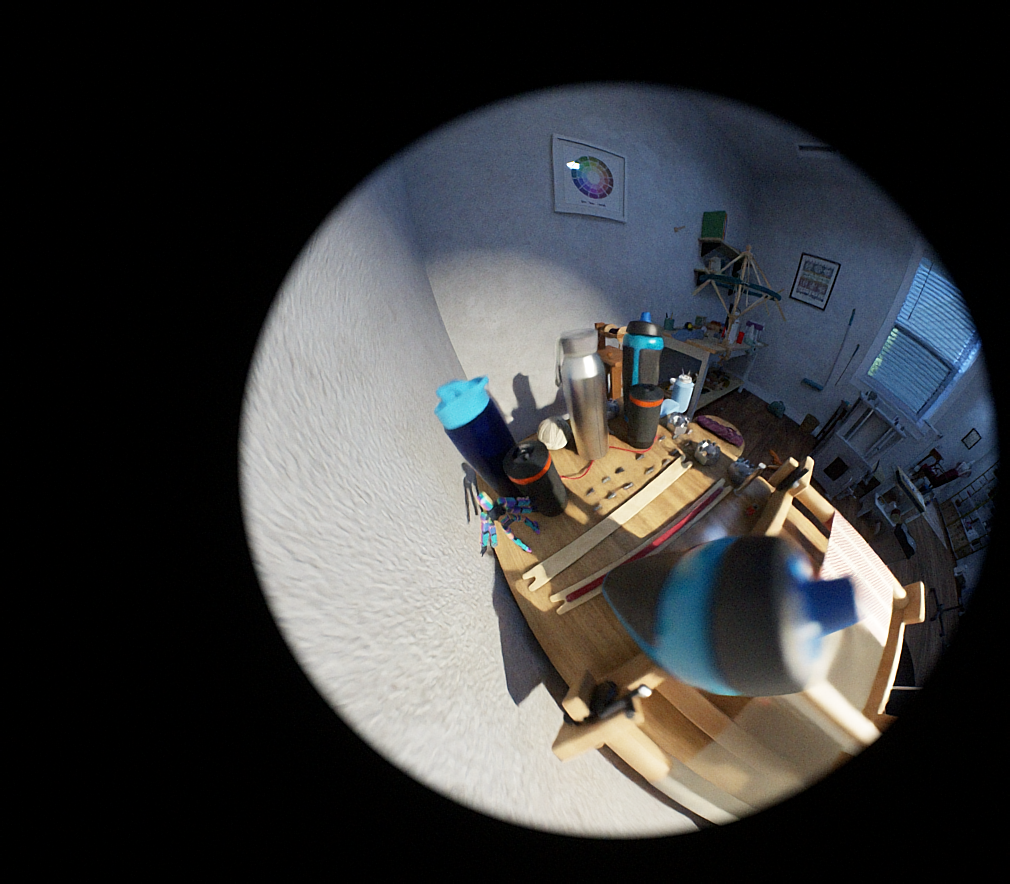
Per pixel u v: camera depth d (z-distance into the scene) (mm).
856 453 739
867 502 818
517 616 192
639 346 270
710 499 289
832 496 990
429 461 195
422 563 101
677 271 973
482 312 576
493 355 754
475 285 470
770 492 304
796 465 216
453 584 125
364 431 81
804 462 217
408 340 190
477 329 614
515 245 437
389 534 79
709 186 427
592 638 168
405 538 96
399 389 154
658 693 117
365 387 85
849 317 683
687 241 793
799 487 197
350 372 62
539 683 112
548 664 155
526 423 1168
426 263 269
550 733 56
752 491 307
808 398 1480
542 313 764
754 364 1879
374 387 100
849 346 826
